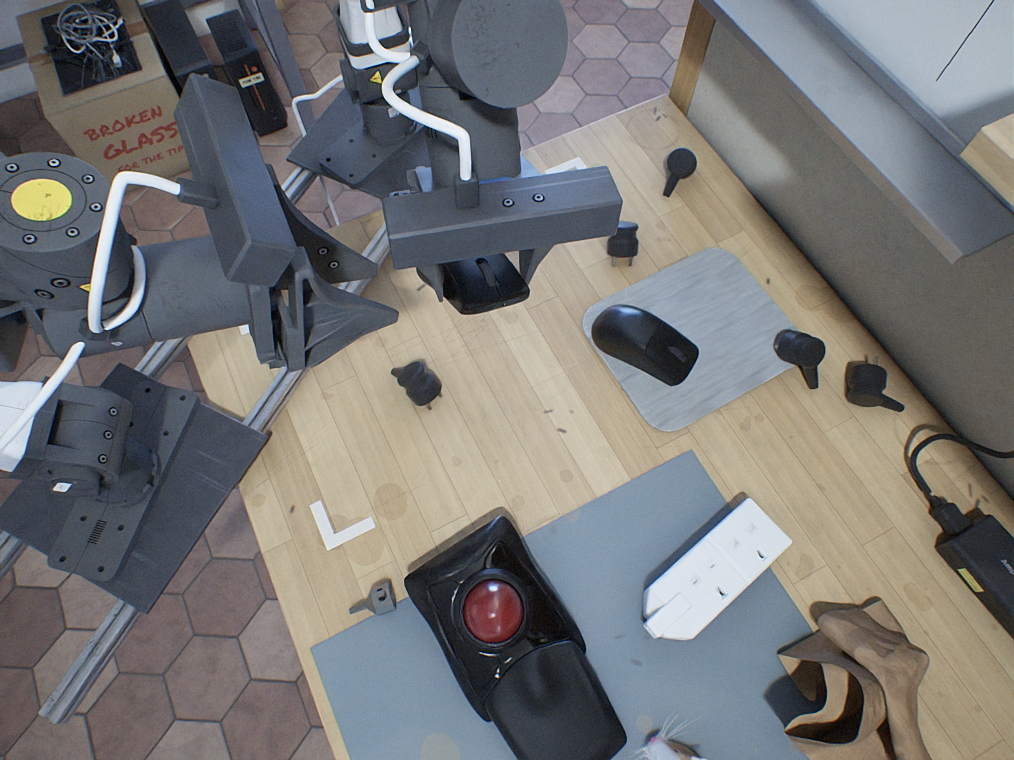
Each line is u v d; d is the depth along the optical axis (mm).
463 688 599
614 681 614
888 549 664
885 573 654
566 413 728
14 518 659
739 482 694
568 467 702
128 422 586
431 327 775
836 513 679
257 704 1335
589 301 787
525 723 581
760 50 619
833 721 554
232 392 743
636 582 651
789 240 821
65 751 1303
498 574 608
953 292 648
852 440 712
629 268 806
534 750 576
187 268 380
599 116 1988
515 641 597
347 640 631
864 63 611
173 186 317
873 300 748
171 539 649
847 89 606
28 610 1415
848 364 749
